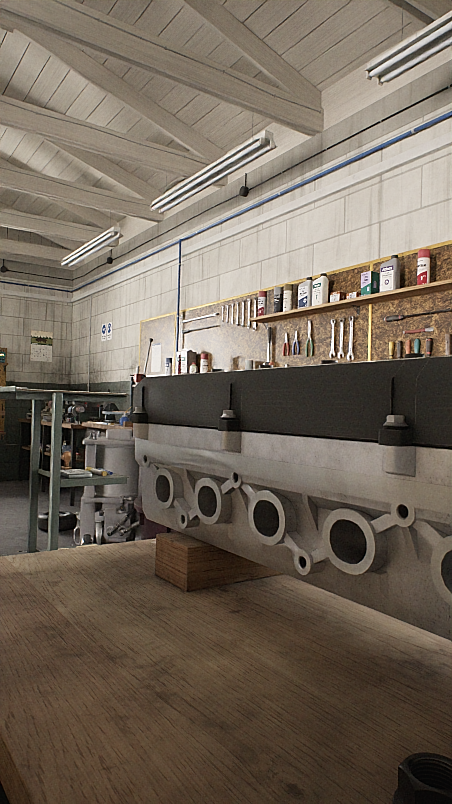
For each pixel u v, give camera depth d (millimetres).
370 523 384
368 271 3516
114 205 5618
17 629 464
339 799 271
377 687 383
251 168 4655
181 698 361
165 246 5743
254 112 3710
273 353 4273
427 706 360
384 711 353
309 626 488
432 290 3056
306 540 453
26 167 6244
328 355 3784
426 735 328
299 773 290
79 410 6196
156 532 2633
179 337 5491
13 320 7757
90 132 4248
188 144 4754
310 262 3994
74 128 4180
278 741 318
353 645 451
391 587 384
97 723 330
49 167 6103
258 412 485
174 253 5588
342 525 416
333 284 3767
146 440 662
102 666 403
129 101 4456
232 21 3561
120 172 5686
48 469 8027
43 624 476
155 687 375
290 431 449
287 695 369
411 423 357
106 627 473
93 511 3496
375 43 3484
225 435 503
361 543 433
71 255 6360
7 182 5054
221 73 3479
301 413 439
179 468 603
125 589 573
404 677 399
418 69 3300
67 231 6560
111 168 5633
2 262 7672
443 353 3055
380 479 375
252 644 447
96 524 3457
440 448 340
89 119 5061
